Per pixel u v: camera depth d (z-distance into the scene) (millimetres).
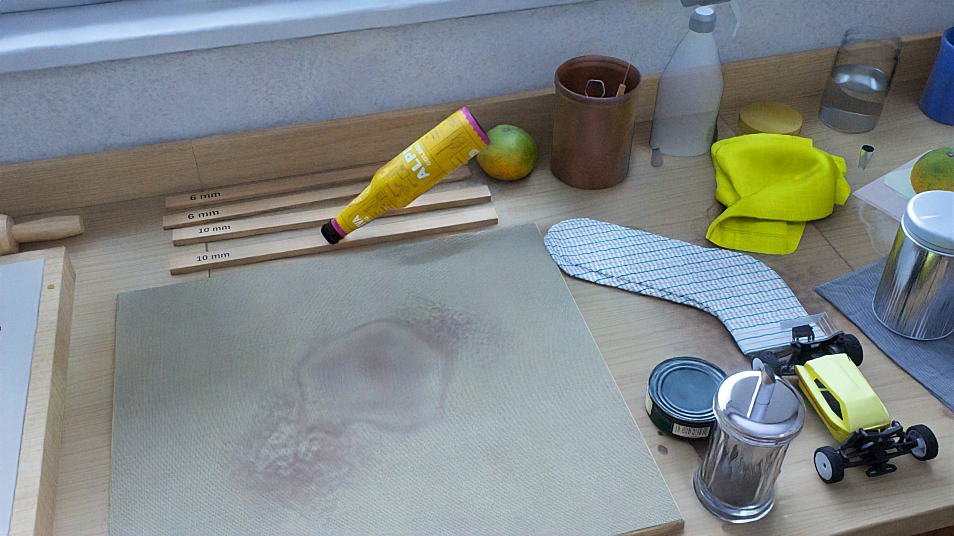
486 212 1149
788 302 1027
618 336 1001
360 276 1056
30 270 1015
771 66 1315
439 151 1044
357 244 1114
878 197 1178
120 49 1063
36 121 1114
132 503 830
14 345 931
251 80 1150
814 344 933
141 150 1148
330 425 895
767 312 1015
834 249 1112
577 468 856
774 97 1354
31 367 913
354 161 1236
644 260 1081
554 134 1185
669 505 826
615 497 833
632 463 860
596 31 1233
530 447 874
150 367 953
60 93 1098
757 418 747
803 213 1128
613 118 1125
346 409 910
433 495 835
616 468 856
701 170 1231
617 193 1194
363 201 1072
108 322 1020
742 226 1118
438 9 1133
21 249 1114
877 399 871
